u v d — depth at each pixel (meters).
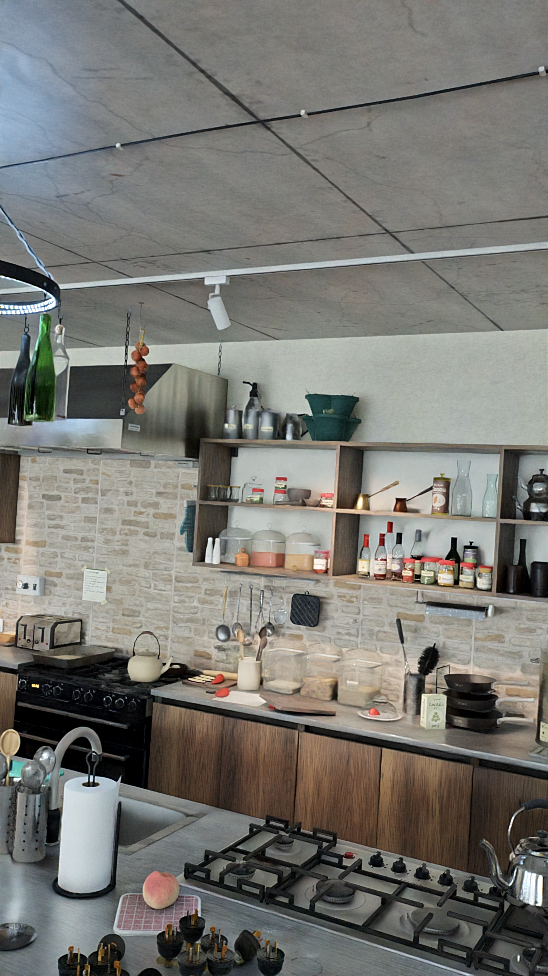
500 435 4.270
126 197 2.717
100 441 4.239
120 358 5.408
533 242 2.908
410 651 4.423
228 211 2.787
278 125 2.138
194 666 5.038
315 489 4.708
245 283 3.677
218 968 1.692
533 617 4.146
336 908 2.054
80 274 3.700
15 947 1.799
